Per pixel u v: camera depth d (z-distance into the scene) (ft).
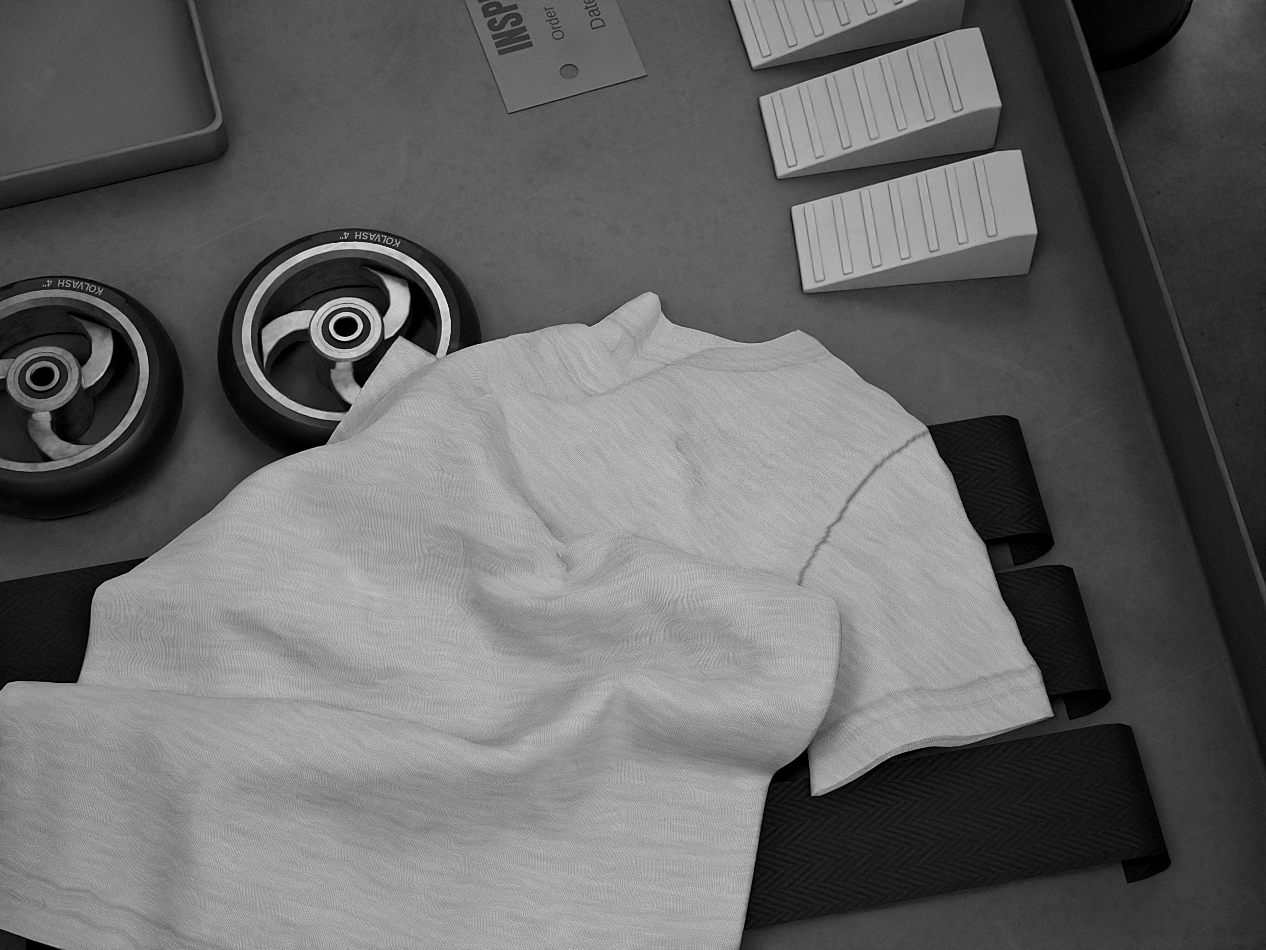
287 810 2.966
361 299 3.362
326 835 2.977
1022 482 3.245
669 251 3.503
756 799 3.032
